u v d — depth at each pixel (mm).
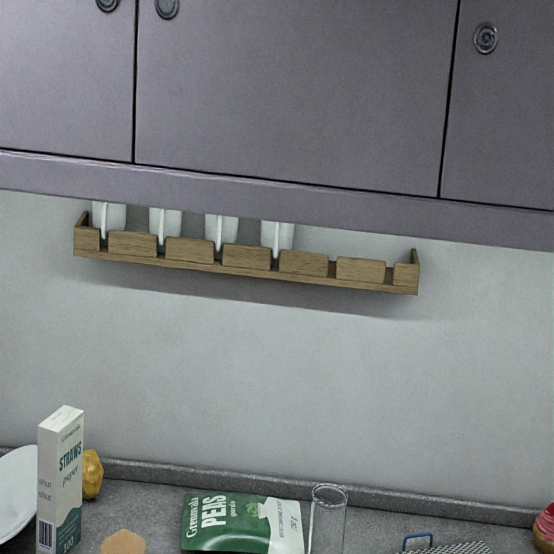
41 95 1632
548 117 1611
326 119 1624
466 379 2077
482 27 1580
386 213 1652
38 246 2043
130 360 2094
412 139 1626
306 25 1590
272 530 1941
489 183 1639
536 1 1570
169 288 2054
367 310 2050
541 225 1648
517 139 1621
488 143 1624
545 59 1590
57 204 2021
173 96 1624
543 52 1588
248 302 2055
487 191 1642
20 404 2125
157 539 1975
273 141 1635
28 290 2066
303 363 2082
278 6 1585
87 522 2003
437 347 2063
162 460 2144
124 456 2145
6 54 1618
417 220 1653
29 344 2093
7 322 2084
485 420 2096
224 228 1945
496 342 2056
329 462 2132
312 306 2052
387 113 1618
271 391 2099
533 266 2016
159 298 2060
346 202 1650
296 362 2082
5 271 2058
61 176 1657
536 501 2134
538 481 2124
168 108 1629
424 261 2022
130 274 2050
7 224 2035
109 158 1651
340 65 1603
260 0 1584
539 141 1620
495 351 2061
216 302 2058
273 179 1661
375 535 2057
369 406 2099
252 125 1630
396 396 2091
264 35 1596
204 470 2132
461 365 2070
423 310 2046
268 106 1622
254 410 2110
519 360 2063
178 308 2064
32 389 2116
